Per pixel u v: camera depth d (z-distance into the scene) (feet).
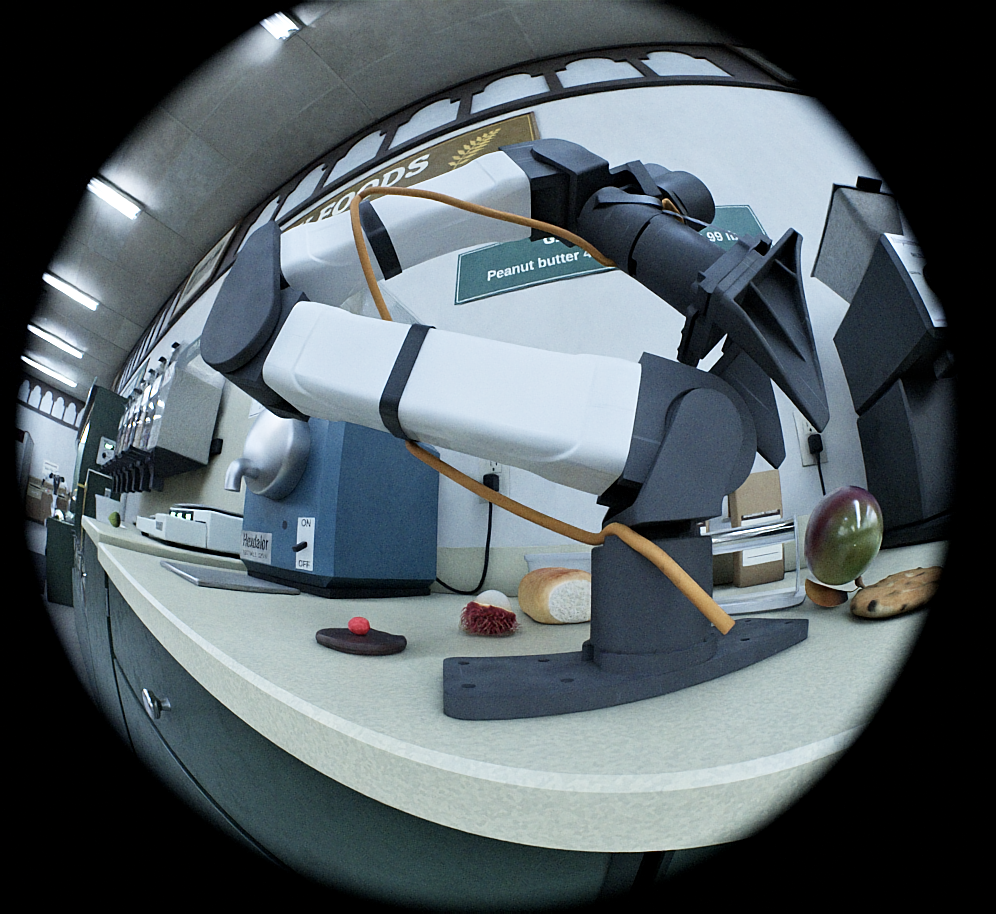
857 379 1.435
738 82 2.725
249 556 1.828
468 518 2.750
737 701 0.306
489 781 0.245
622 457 0.525
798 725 0.186
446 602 1.939
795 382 0.463
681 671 0.413
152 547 1.642
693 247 0.621
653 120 3.185
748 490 1.595
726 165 2.618
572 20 3.688
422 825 0.306
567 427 0.559
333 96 5.436
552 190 0.785
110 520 2.113
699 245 0.617
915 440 0.873
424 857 0.281
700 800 0.165
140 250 8.096
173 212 7.251
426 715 0.385
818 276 1.675
